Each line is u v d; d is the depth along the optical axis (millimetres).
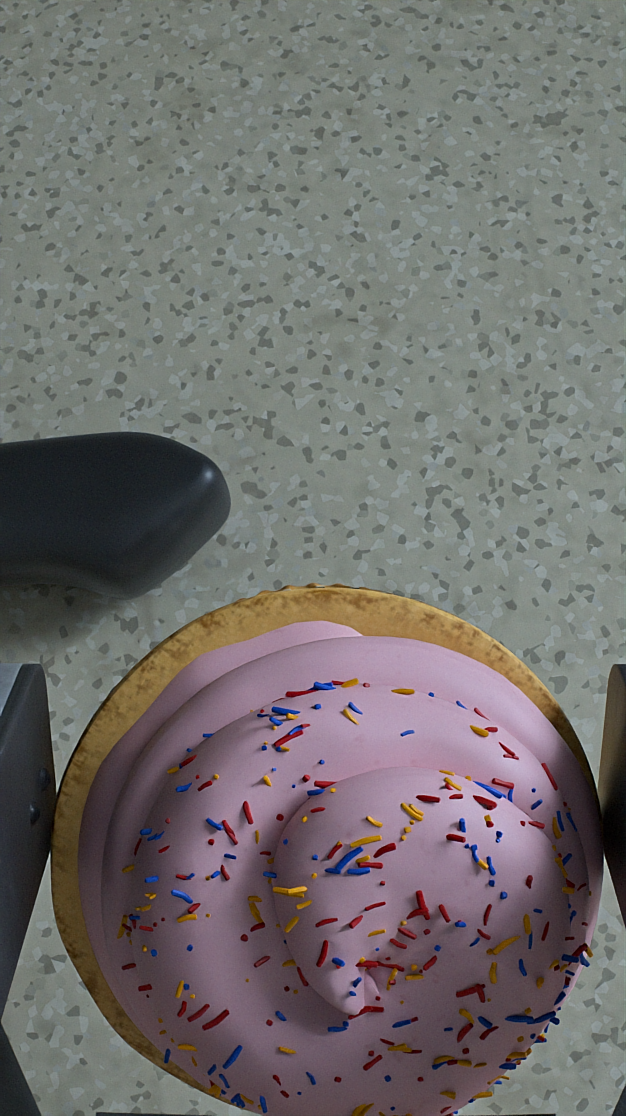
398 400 277
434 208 292
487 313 283
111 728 152
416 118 300
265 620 151
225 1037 136
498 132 298
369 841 129
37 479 247
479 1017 133
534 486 270
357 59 306
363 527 268
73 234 293
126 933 144
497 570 264
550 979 133
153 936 137
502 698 145
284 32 310
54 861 154
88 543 244
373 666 143
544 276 285
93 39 311
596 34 307
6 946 134
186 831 136
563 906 134
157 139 301
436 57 306
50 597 266
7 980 134
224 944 135
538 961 132
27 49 311
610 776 152
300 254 289
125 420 278
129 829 144
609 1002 236
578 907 141
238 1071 136
